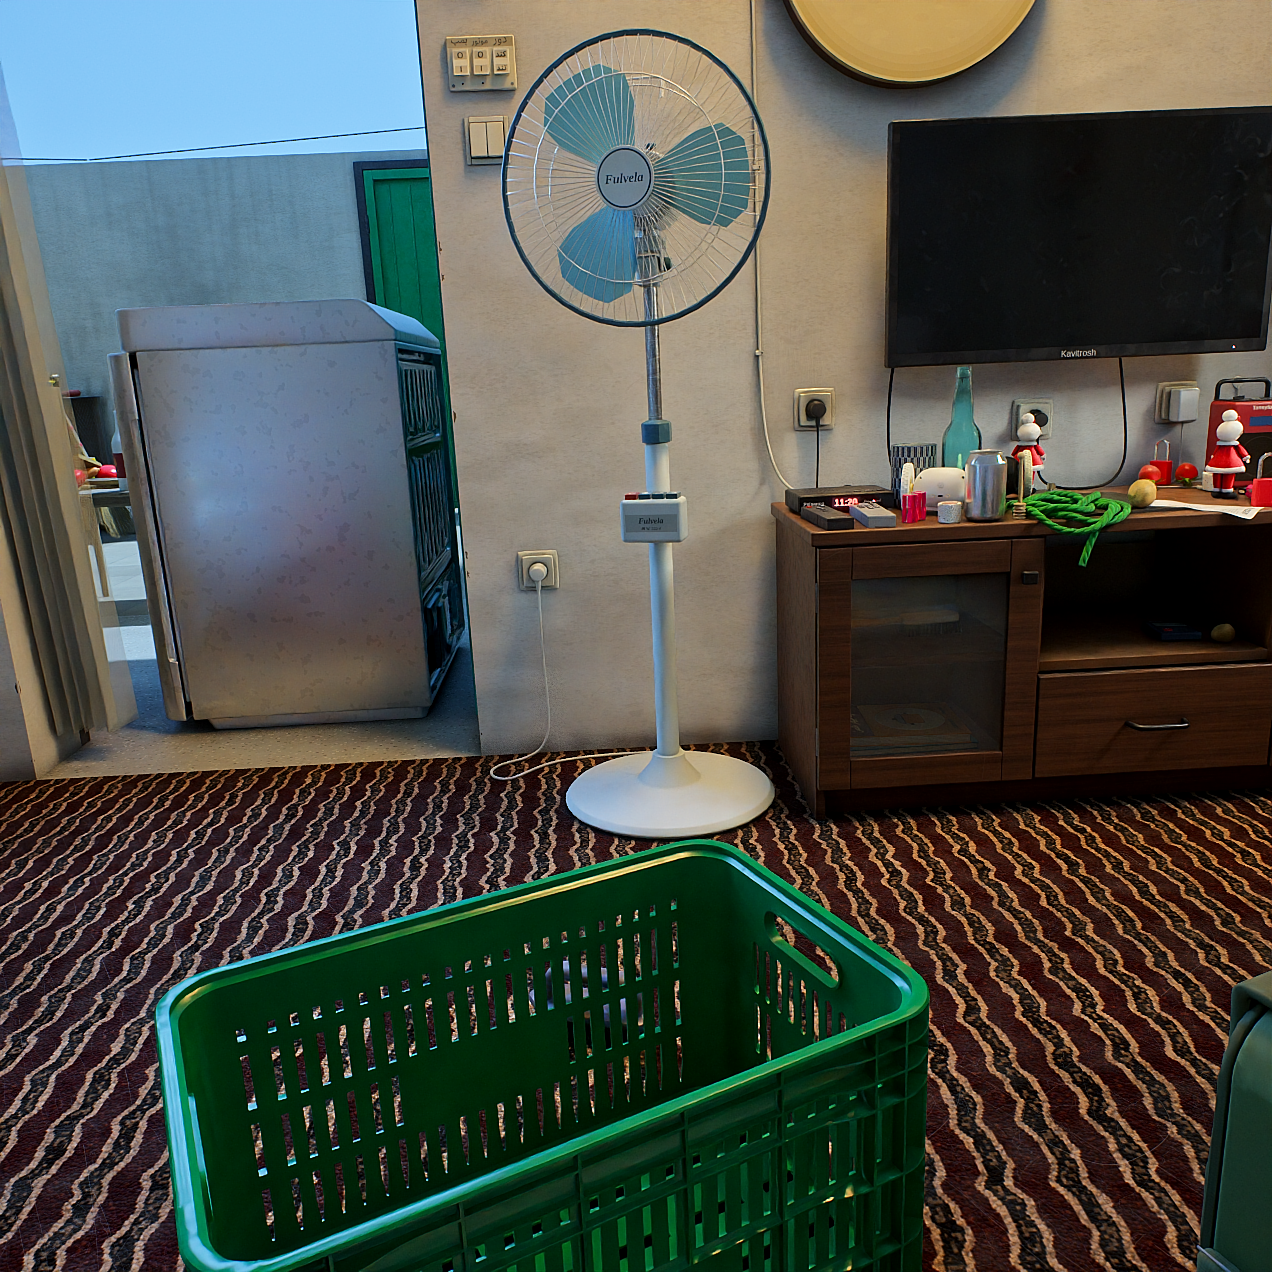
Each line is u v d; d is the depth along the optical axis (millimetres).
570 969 1043
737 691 2225
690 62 1921
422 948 962
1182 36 1941
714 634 2192
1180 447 2096
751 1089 742
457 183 1957
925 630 1916
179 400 2273
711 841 1090
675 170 1589
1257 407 1928
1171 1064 1171
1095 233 1919
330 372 2275
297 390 2280
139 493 2319
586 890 1033
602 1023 1074
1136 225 1918
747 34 1913
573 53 1573
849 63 1882
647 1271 732
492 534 2123
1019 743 1800
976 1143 1067
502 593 2153
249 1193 930
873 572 1716
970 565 1719
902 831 1785
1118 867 1626
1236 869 1603
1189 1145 1051
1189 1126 1077
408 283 6134
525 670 2196
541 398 2060
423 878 1694
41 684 2252
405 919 959
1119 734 1802
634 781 1956
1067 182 1895
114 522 5823
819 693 1764
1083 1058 1188
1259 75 1963
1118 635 1928
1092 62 1947
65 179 5939
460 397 2054
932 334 1952
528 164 1954
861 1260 823
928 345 1957
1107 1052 1196
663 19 1902
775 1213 780
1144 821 1781
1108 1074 1160
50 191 5952
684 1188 731
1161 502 1816
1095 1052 1197
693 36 1911
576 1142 669
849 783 1807
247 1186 927
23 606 2199
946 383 2082
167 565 2375
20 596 2189
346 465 2325
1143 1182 1007
